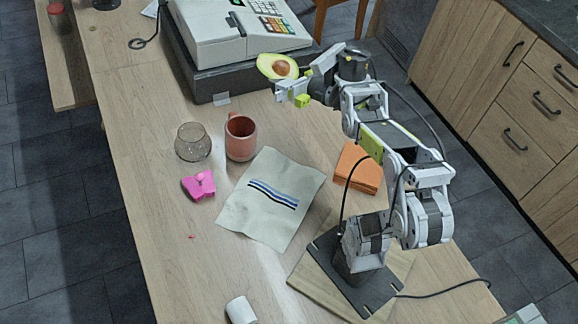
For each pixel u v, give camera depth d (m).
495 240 2.142
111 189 2.081
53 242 1.885
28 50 2.610
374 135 0.706
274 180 1.107
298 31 1.273
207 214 1.029
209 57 1.158
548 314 1.931
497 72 2.069
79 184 2.078
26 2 2.894
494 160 2.246
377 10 2.876
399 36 2.747
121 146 1.123
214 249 0.976
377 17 2.930
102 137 2.267
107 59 1.319
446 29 2.294
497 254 2.094
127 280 1.820
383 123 0.757
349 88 0.796
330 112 1.283
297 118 1.253
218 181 1.090
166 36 1.416
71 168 2.129
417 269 1.000
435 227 0.608
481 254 2.085
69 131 2.267
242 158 1.112
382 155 0.679
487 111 2.196
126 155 1.108
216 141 1.168
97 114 2.359
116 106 1.206
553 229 2.026
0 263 1.802
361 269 0.879
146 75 1.294
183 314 0.881
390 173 0.636
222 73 1.185
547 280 2.036
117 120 1.175
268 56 0.960
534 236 2.182
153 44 1.385
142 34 1.409
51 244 1.879
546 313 1.933
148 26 1.438
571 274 2.068
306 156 1.171
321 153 1.183
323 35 3.022
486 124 2.227
